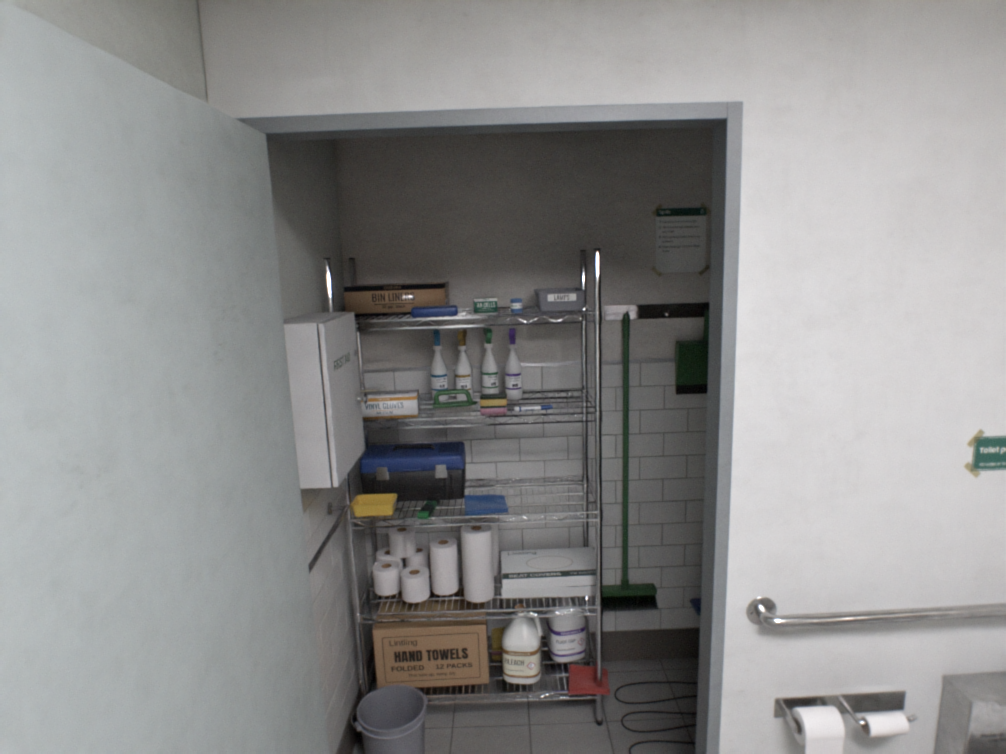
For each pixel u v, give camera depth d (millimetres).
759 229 1442
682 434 2674
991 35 1367
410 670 2476
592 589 2442
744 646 1643
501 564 2760
